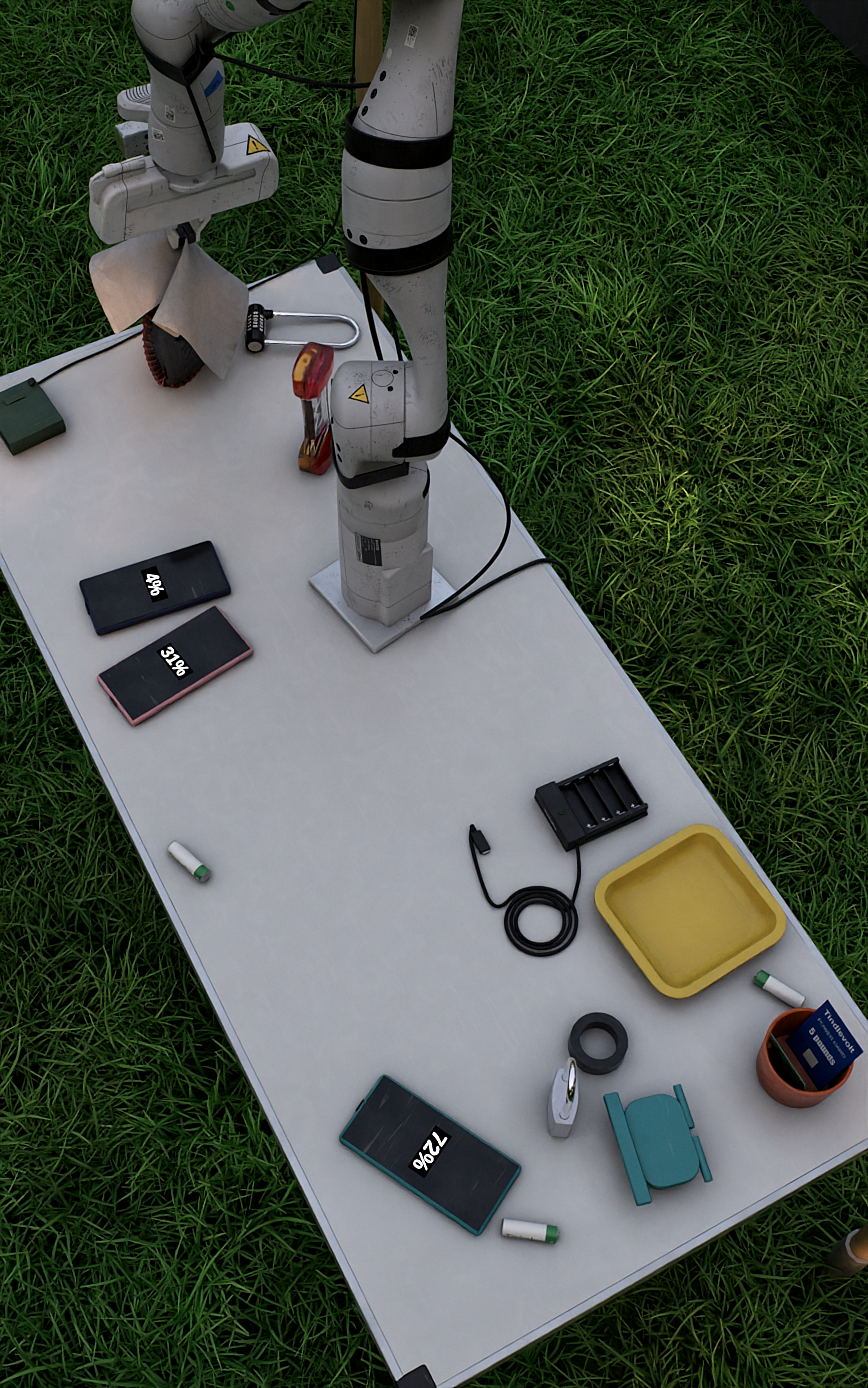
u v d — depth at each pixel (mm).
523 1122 1430
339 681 1659
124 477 1790
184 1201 2062
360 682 1658
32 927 2234
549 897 1532
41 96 3090
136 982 2197
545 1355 1953
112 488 1782
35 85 3143
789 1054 1459
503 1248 1375
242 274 2859
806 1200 2062
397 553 1582
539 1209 1392
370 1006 1483
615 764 1600
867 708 2398
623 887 1535
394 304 1353
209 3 1335
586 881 1548
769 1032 1386
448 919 1527
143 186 1567
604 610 2517
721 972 1479
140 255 1709
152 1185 2067
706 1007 1485
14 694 2425
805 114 3102
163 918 2238
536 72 3145
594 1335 1989
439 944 1514
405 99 1244
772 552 2586
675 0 3256
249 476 1792
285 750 1617
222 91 1498
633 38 3216
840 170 2988
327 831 1572
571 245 2893
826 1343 1975
